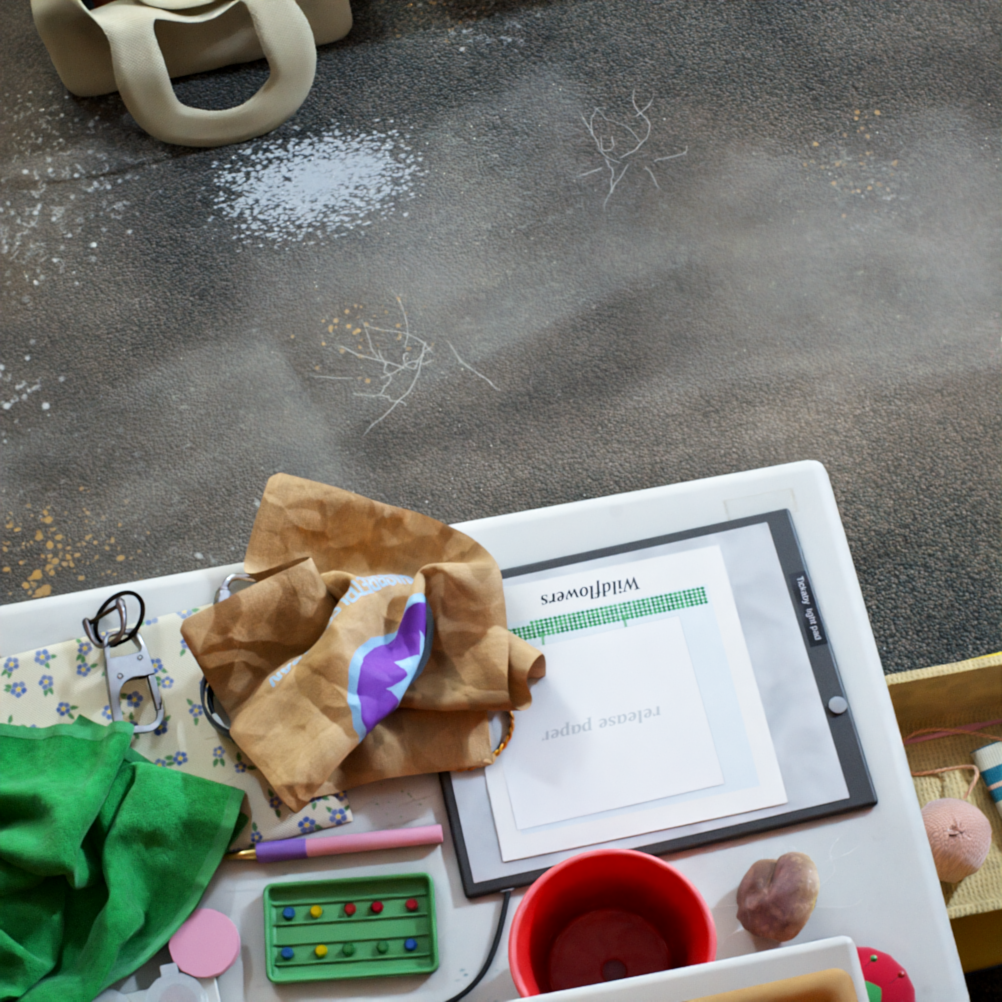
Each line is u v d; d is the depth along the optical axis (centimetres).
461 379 197.9
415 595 102.8
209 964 98.3
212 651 103.6
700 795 101.6
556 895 93.8
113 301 204.5
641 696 104.2
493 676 100.4
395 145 211.5
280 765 98.3
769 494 110.0
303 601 104.0
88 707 106.2
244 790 103.6
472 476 193.0
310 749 97.6
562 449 193.8
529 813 101.6
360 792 103.5
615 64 214.9
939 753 152.3
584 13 218.4
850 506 189.3
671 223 205.0
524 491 191.9
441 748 102.7
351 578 103.1
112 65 212.0
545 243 204.7
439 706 102.3
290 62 203.7
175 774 102.7
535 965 94.8
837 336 197.9
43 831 99.3
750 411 194.5
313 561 109.0
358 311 202.2
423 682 103.3
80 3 194.9
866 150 208.0
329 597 104.9
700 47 215.4
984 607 183.8
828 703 103.6
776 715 103.4
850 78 212.5
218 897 101.3
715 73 213.6
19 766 104.5
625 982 29.4
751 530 108.3
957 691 149.3
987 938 146.0
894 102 210.7
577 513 110.1
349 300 202.9
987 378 194.8
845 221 204.0
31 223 209.7
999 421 192.6
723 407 194.9
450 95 214.1
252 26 211.9
